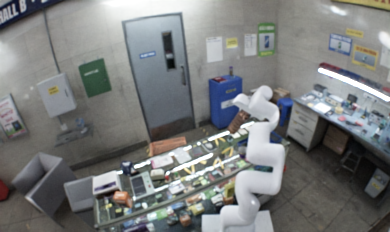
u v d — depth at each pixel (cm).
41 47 162.3
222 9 251.2
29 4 122.7
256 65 335.5
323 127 243.7
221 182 119.8
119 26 202.3
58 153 236.6
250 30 291.6
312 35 251.3
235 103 98.2
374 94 180.2
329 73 232.6
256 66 336.7
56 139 219.3
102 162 277.4
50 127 213.9
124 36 211.5
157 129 305.0
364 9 145.7
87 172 257.4
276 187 57.5
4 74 144.5
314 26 239.7
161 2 209.8
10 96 158.7
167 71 264.7
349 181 186.4
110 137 270.8
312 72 281.6
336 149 237.3
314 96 251.7
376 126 166.2
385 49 141.2
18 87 164.6
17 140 189.7
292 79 332.8
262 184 59.3
